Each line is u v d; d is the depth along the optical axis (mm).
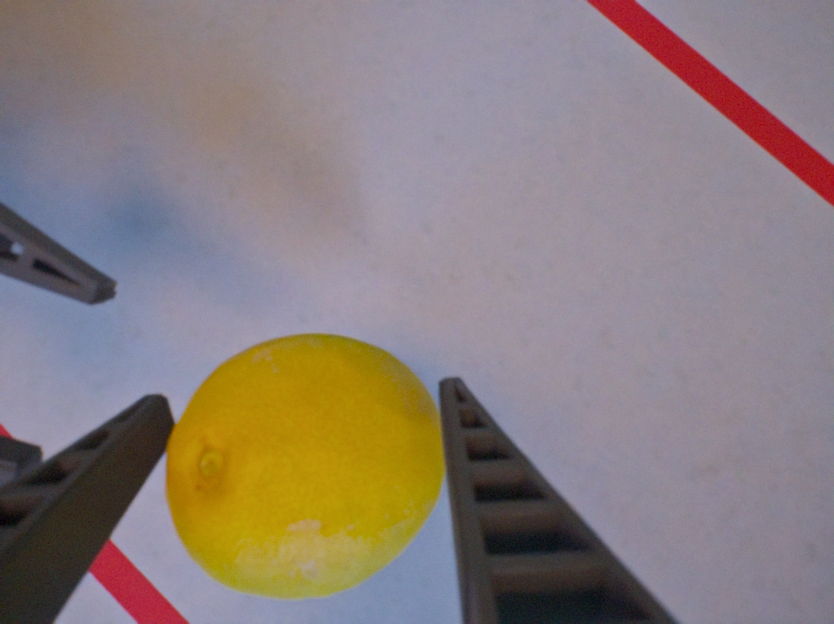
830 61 249
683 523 232
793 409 236
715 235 242
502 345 238
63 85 249
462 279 241
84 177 245
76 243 243
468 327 239
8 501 76
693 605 229
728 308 239
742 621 228
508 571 57
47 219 244
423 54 250
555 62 249
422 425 102
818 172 244
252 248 242
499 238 242
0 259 85
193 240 243
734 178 244
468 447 84
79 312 240
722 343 238
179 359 238
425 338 239
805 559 230
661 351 238
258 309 240
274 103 248
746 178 244
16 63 250
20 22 252
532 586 58
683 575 230
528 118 247
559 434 235
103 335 239
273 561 84
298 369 94
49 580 70
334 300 240
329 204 244
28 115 248
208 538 85
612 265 241
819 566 230
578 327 239
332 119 247
